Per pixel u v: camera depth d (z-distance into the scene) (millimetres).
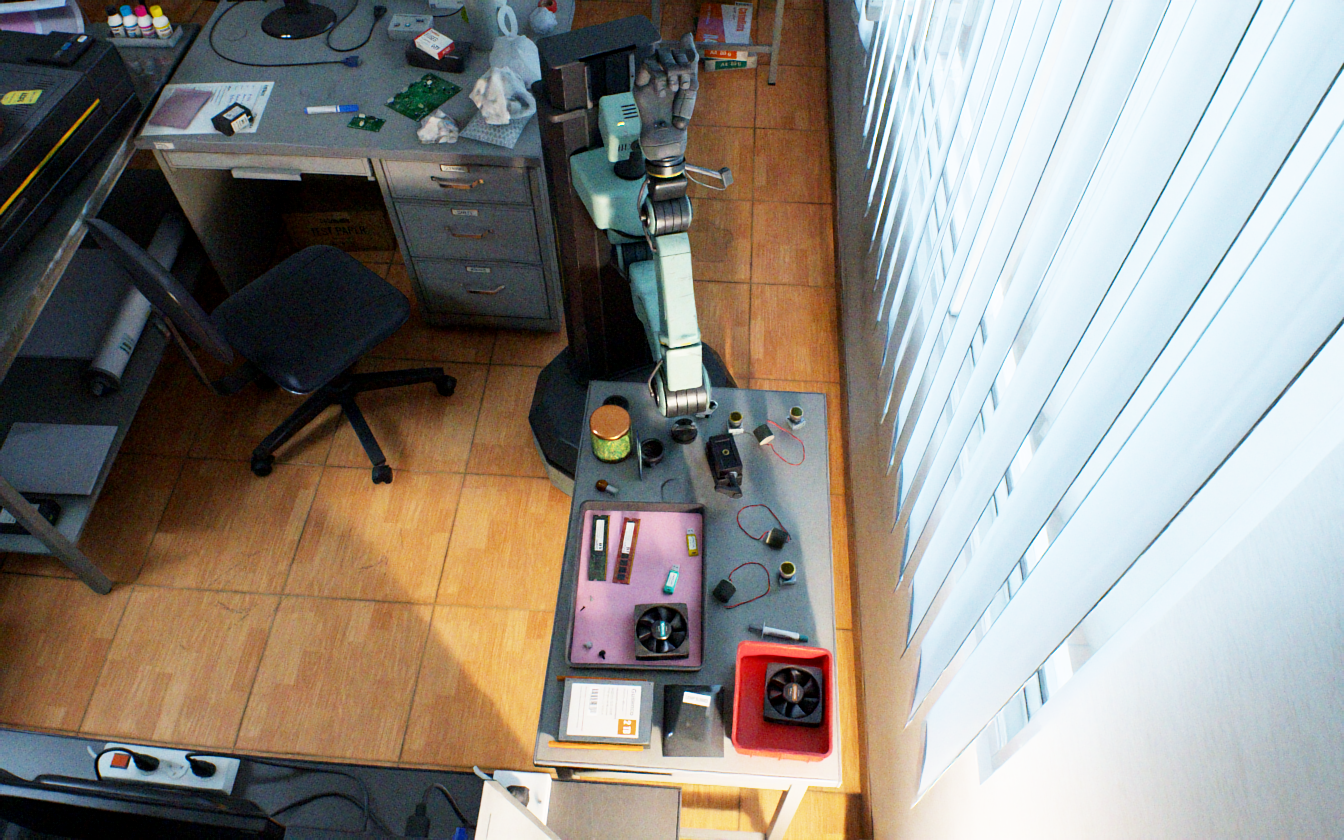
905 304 2035
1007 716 1359
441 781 1487
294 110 2446
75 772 1480
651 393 1742
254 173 2454
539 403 2536
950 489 1630
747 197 3369
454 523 2596
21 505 2098
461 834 1187
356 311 2446
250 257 2970
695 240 3242
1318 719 617
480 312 2884
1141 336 775
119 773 1451
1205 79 676
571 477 2475
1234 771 713
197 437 2752
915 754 1731
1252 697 699
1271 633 681
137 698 2304
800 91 3722
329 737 2259
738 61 3771
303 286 2490
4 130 2088
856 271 2741
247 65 2558
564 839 1439
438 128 2358
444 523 2596
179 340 2164
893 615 1981
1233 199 639
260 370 2428
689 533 1727
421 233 2624
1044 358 993
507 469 2698
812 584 1686
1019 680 976
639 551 1712
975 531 1524
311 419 2684
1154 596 1000
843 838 2140
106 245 1969
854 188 2885
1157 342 724
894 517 1632
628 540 1720
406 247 2674
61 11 2636
